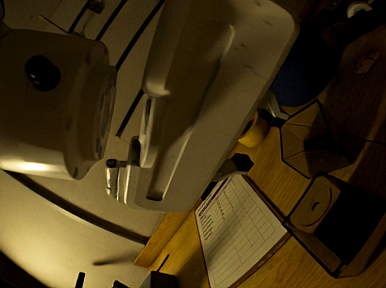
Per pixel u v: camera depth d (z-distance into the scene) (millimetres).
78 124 64
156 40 55
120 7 375
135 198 128
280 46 75
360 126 184
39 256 516
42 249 510
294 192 243
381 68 173
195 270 342
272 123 125
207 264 316
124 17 375
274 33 70
